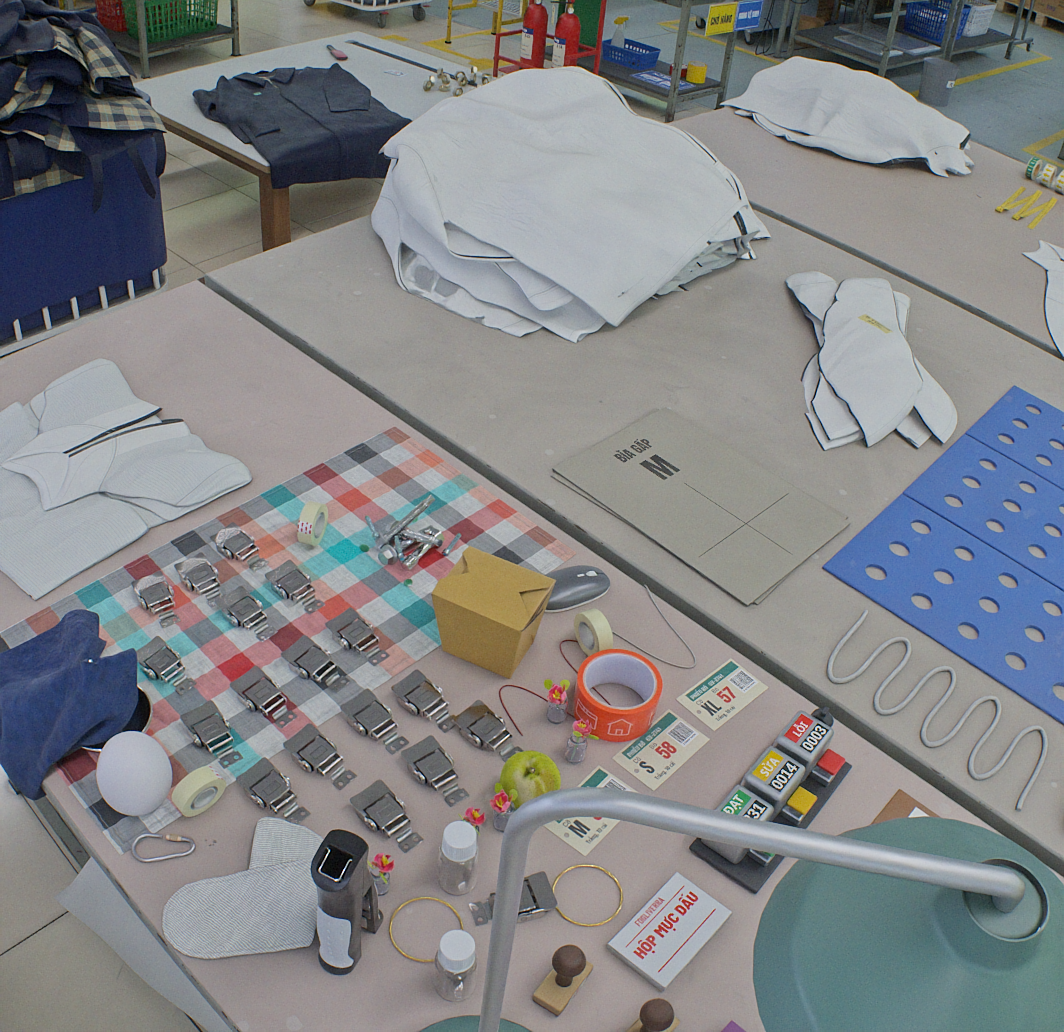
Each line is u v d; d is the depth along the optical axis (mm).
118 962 1719
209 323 1717
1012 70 7278
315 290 1823
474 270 1820
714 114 2752
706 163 1982
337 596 1264
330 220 3994
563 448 1526
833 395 1665
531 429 1555
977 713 1196
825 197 2366
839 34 6477
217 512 1362
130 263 3060
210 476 1385
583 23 5482
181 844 985
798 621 1295
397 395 1594
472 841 926
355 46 4507
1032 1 7498
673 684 1203
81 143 2595
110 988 1678
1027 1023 437
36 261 2822
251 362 1635
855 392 1640
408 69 4267
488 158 1835
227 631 1204
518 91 1974
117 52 2791
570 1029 877
